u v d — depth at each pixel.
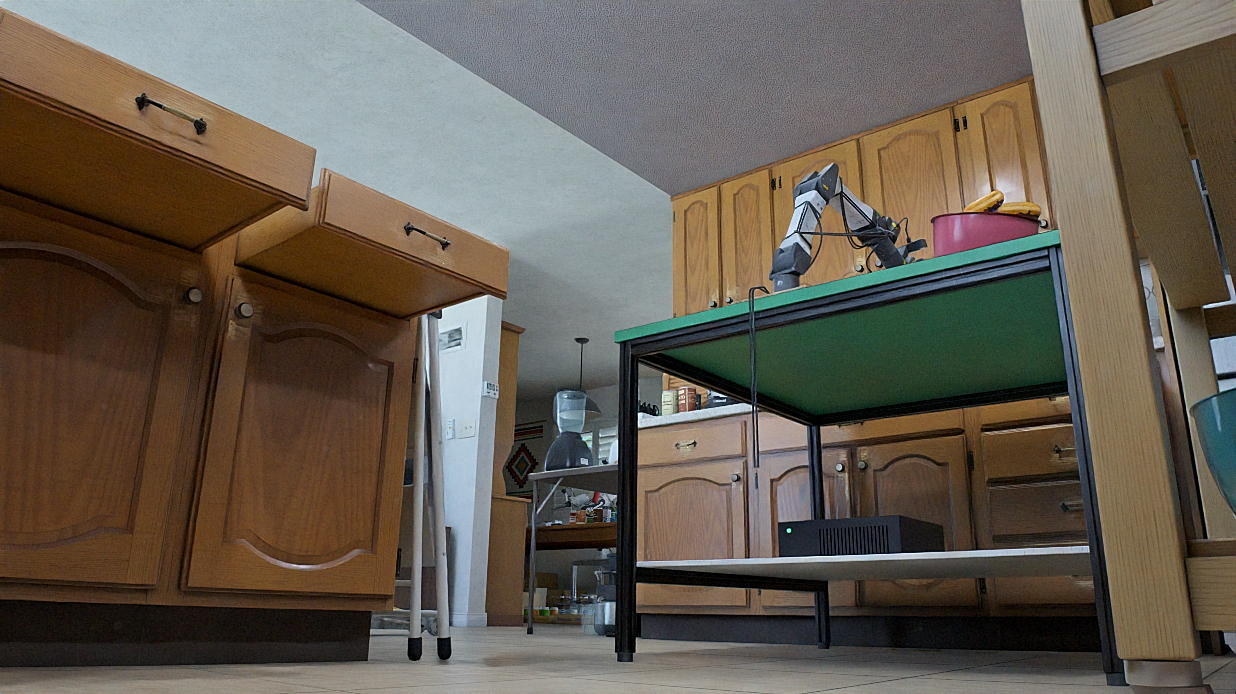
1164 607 0.464
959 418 2.839
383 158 4.614
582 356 8.183
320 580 1.649
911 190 3.483
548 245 5.699
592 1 2.942
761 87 3.415
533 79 3.389
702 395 3.822
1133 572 0.478
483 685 1.311
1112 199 0.534
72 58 1.121
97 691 1.037
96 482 1.368
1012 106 3.293
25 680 1.120
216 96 4.049
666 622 3.487
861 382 2.555
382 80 3.921
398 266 1.666
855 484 3.035
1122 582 0.480
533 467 9.642
